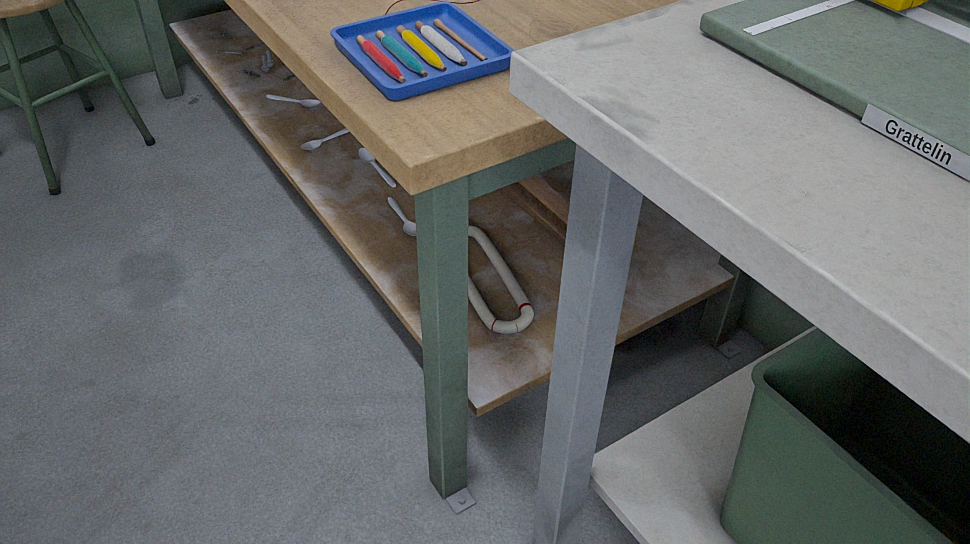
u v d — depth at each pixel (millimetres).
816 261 486
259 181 2048
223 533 1324
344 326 1675
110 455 1433
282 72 2063
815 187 542
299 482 1397
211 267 1805
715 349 1641
